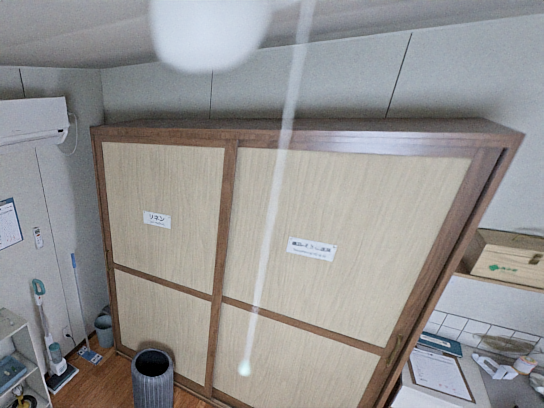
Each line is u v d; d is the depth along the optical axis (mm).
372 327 1410
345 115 1539
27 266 2156
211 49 362
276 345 1763
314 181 1306
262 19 360
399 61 1352
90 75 2213
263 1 345
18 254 2070
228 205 1540
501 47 1177
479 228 1419
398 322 1331
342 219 1302
